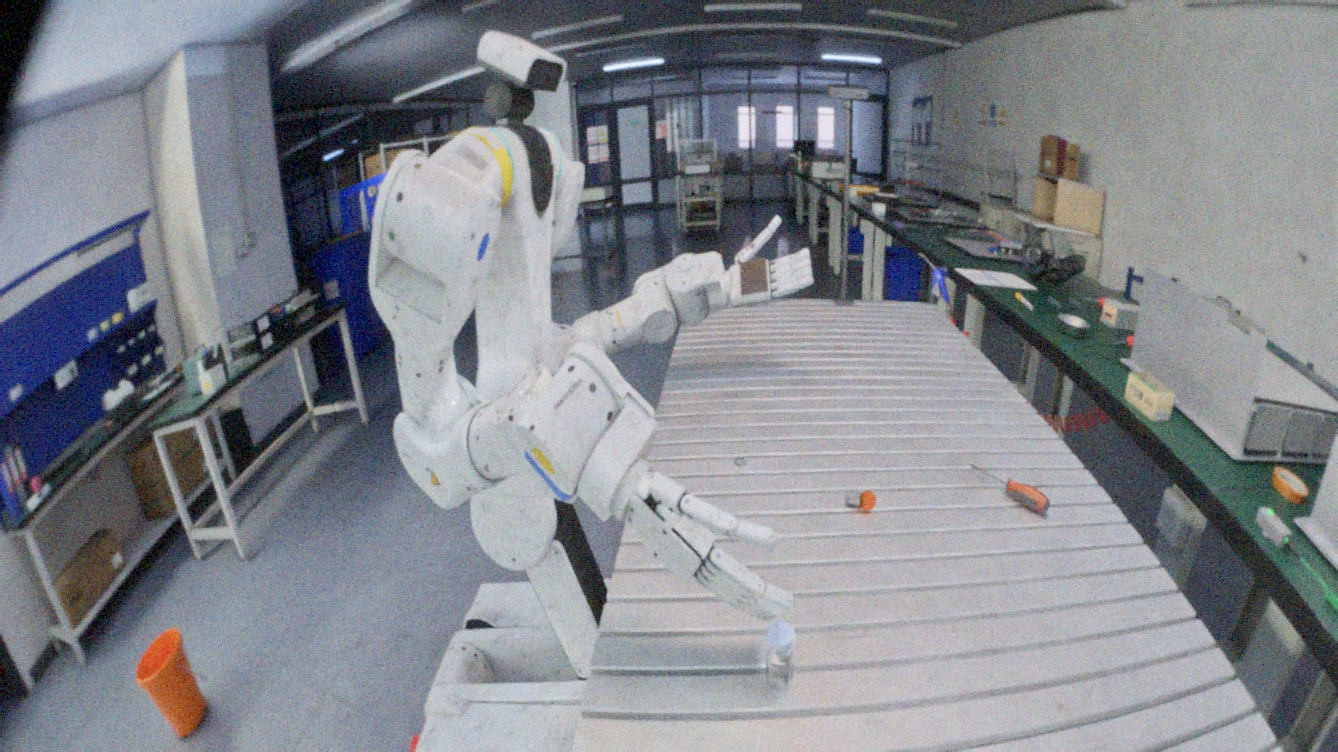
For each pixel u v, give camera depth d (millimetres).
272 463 2889
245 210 2568
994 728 462
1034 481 791
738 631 582
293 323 2554
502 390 761
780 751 463
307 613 1760
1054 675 501
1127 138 3492
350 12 2795
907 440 896
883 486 787
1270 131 1917
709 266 996
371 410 3412
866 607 598
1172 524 972
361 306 4419
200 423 1659
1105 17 3373
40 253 961
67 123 939
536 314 764
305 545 2127
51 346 1169
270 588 1869
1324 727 801
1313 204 1697
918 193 9404
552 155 753
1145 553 640
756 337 1319
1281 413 773
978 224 3171
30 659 1004
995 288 1755
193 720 1219
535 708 1016
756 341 1295
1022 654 528
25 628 985
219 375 1776
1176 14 2494
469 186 503
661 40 7378
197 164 1995
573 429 462
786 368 1155
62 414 1321
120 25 874
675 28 6545
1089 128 4029
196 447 2392
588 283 5790
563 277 6212
